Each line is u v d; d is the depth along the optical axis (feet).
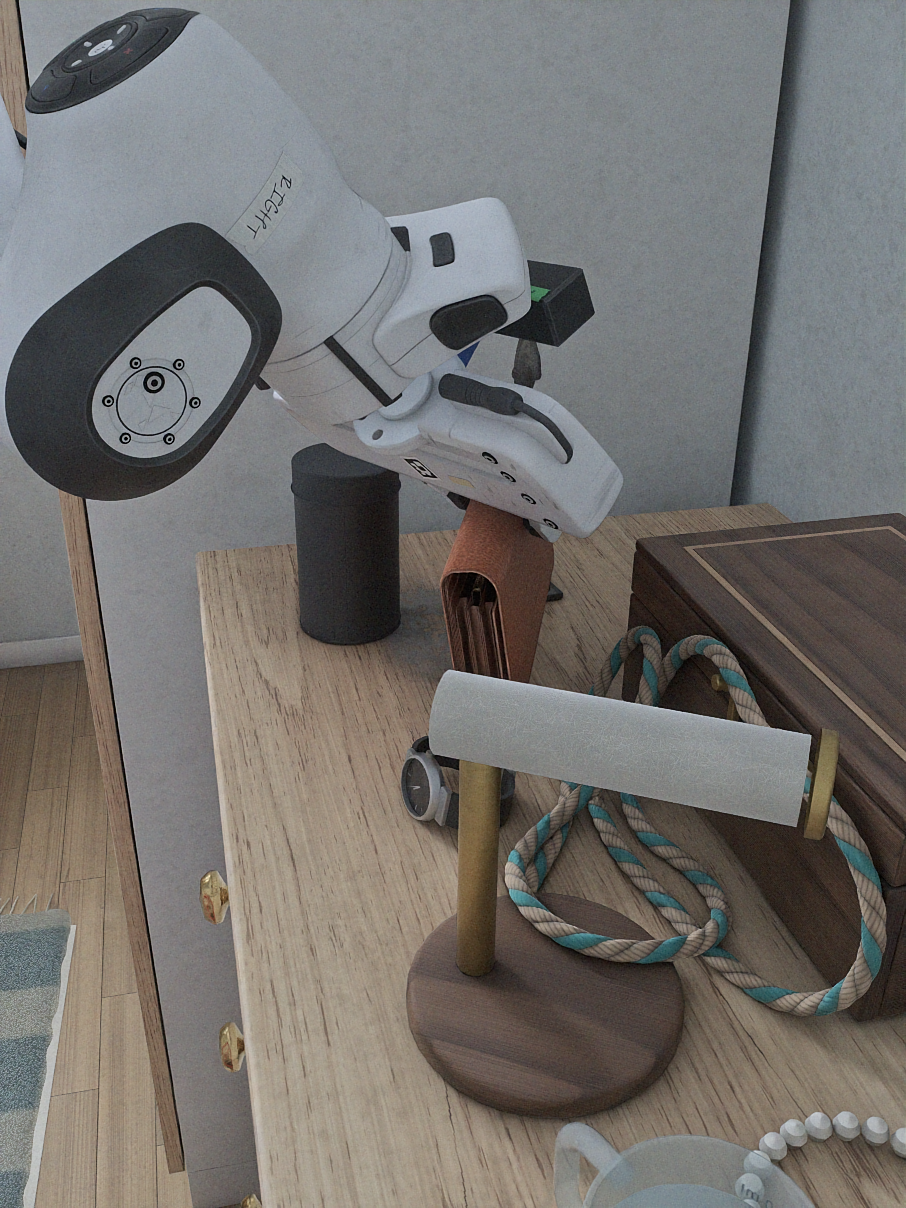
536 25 2.730
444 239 1.643
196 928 3.692
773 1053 1.499
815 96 2.904
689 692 1.938
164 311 1.349
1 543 7.482
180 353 1.384
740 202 3.051
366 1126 1.392
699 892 1.777
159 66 1.287
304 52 2.635
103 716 3.277
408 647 2.450
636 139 2.910
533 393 1.673
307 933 1.686
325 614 2.431
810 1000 1.502
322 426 2.093
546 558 2.304
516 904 1.658
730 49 2.865
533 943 1.600
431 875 1.804
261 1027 1.527
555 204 2.935
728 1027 1.538
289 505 3.125
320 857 1.838
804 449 3.140
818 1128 1.358
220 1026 3.905
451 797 1.853
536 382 3.140
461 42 2.707
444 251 1.627
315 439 3.059
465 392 1.661
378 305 1.580
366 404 1.670
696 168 2.981
